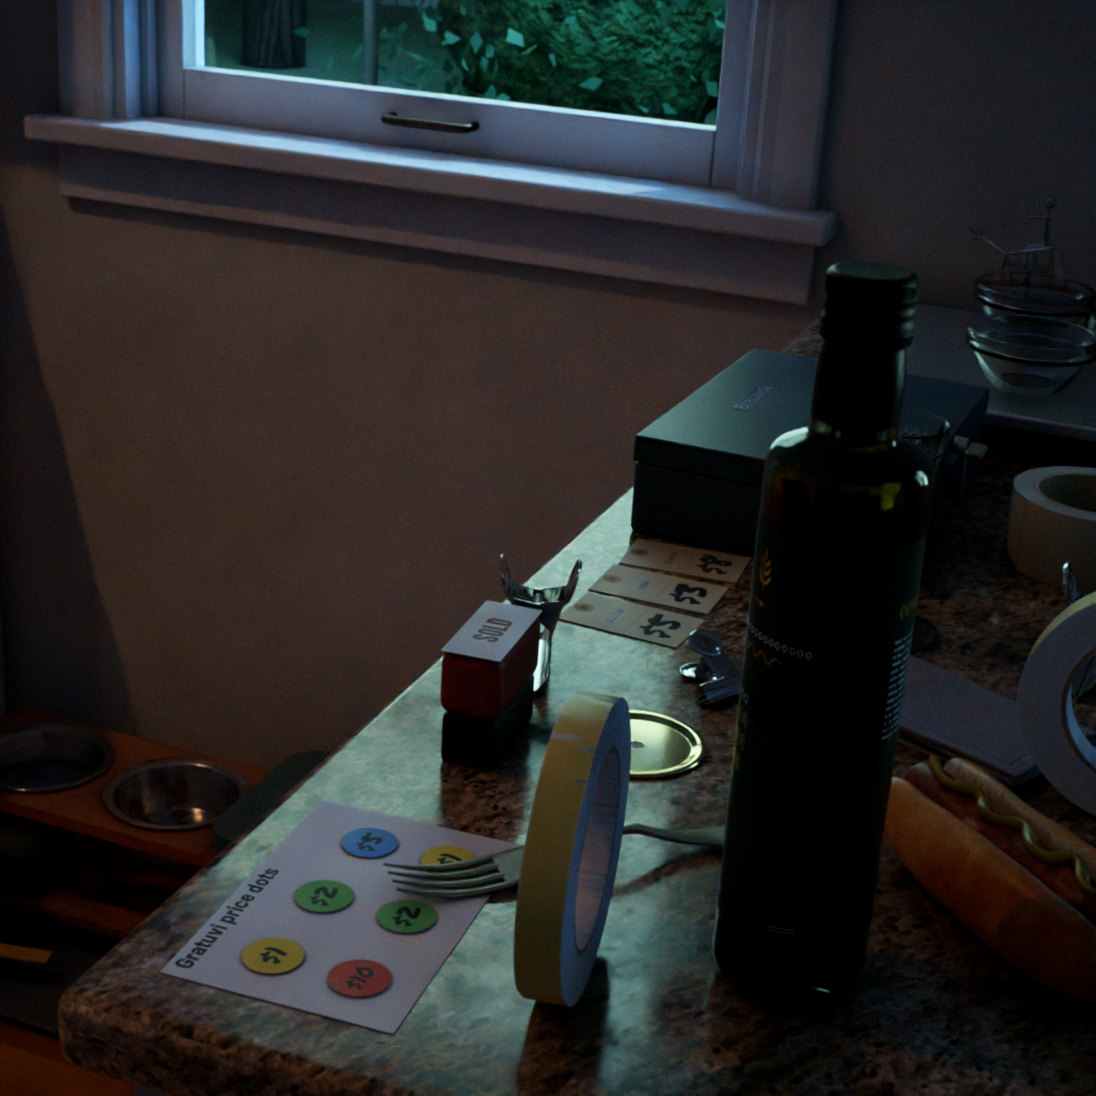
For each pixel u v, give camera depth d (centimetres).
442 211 200.4
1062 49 173.1
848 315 63.5
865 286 62.9
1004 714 96.6
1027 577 117.2
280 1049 68.5
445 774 88.8
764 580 67.2
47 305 225.7
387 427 213.6
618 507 124.7
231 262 214.1
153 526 230.8
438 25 696.2
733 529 117.3
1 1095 200.8
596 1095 67.1
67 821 217.0
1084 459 136.3
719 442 117.5
